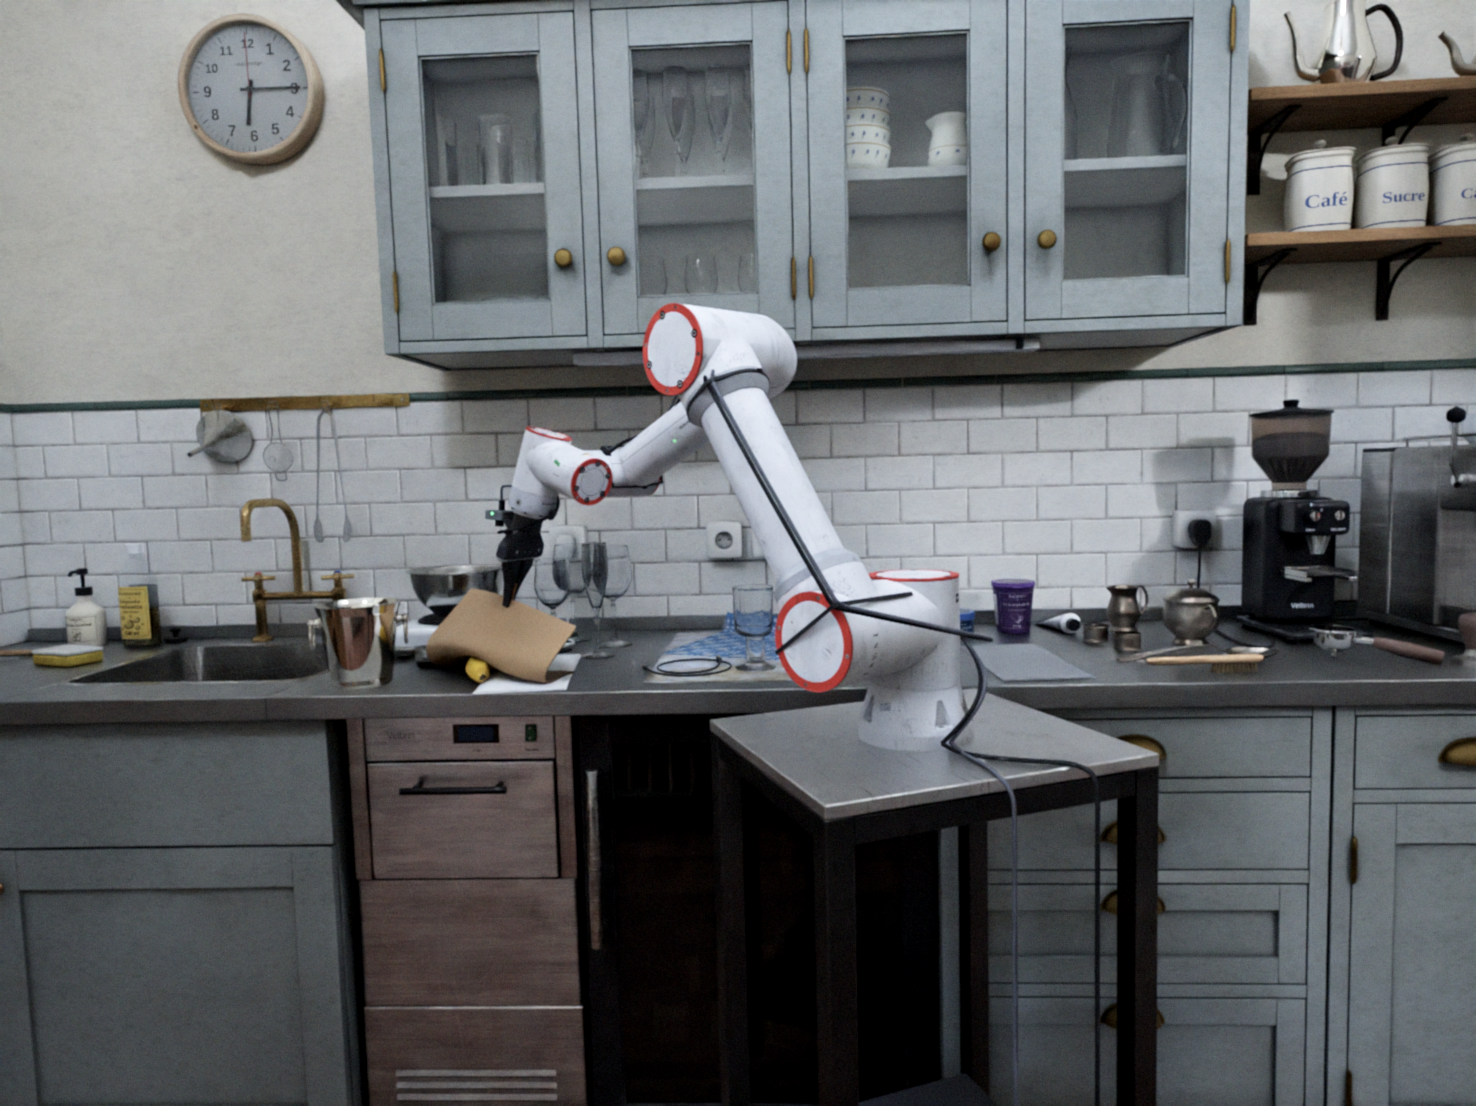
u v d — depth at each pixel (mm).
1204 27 1711
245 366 2171
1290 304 2053
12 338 2190
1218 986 1569
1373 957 1553
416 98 1787
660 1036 1799
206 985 1661
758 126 1762
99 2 2115
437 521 2177
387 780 1645
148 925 1656
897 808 1034
